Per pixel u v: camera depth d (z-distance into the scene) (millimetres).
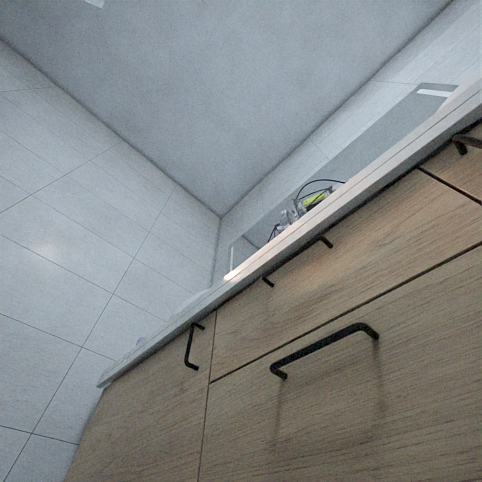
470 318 238
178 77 1989
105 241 1430
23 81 1753
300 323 390
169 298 1517
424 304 275
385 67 1879
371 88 1843
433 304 268
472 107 359
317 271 431
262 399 358
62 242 1237
